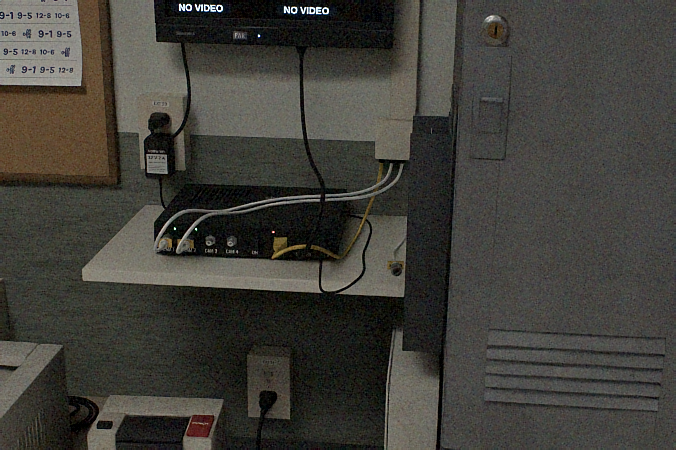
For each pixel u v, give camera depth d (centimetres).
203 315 165.5
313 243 134.5
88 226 162.5
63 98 154.7
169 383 170.3
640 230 106.3
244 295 163.5
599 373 112.0
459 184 106.7
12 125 157.0
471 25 101.2
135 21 150.8
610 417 113.7
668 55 100.1
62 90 154.3
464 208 107.5
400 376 123.6
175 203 143.9
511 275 109.4
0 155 158.9
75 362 170.9
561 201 106.1
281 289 129.8
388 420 123.1
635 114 102.4
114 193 160.1
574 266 108.3
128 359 169.6
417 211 112.4
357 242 143.6
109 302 166.5
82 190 160.5
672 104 101.7
